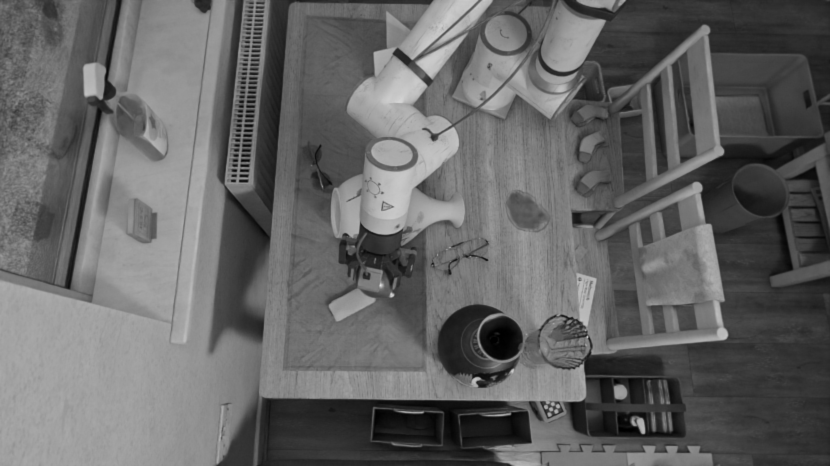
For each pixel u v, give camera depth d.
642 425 1.692
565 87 1.117
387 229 0.845
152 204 1.157
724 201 1.892
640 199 2.106
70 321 0.749
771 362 1.941
